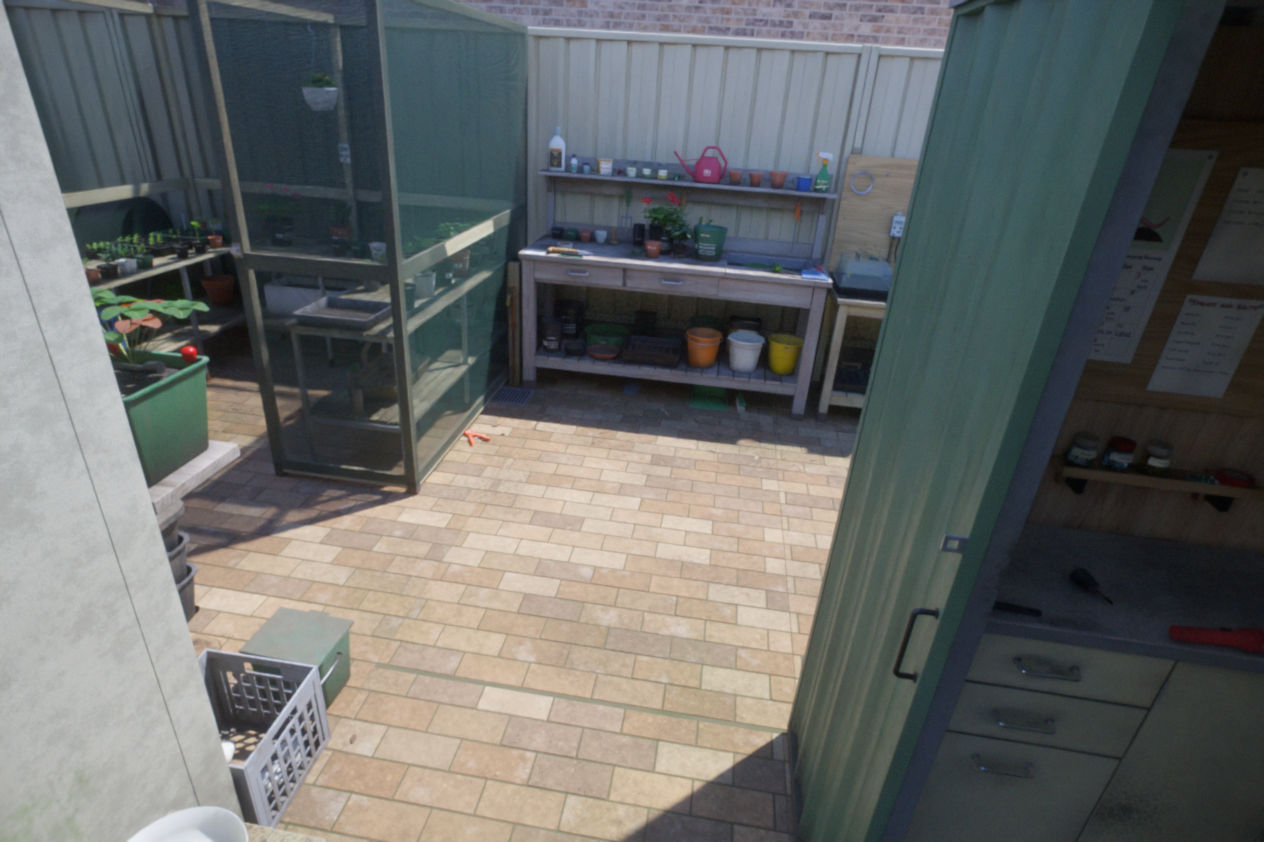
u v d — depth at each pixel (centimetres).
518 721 216.6
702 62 410.5
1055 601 141.4
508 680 231.4
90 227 408.1
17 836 110.0
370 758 202.0
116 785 128.4
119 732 127.4
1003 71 103.2
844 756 152.8
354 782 194.6
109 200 415.0
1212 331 141.2
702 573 289.0
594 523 317.5
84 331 110.1
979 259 108.3
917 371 133.3
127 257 391.2
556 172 426.9
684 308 477.7
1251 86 125.8
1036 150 89.9
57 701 113.8
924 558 117.3
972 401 104.4
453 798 192.0
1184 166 129.5
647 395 452.3
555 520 317.9
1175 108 73.9
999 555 100.6
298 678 195.4
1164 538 166.6
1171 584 149.0
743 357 424.9
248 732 203.8
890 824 128.6
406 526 307.0
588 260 404.3
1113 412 155.3
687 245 443.3
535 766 202.7
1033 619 136.0
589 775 201.0
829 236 439.7
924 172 140.2
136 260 381.0
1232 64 124.8
